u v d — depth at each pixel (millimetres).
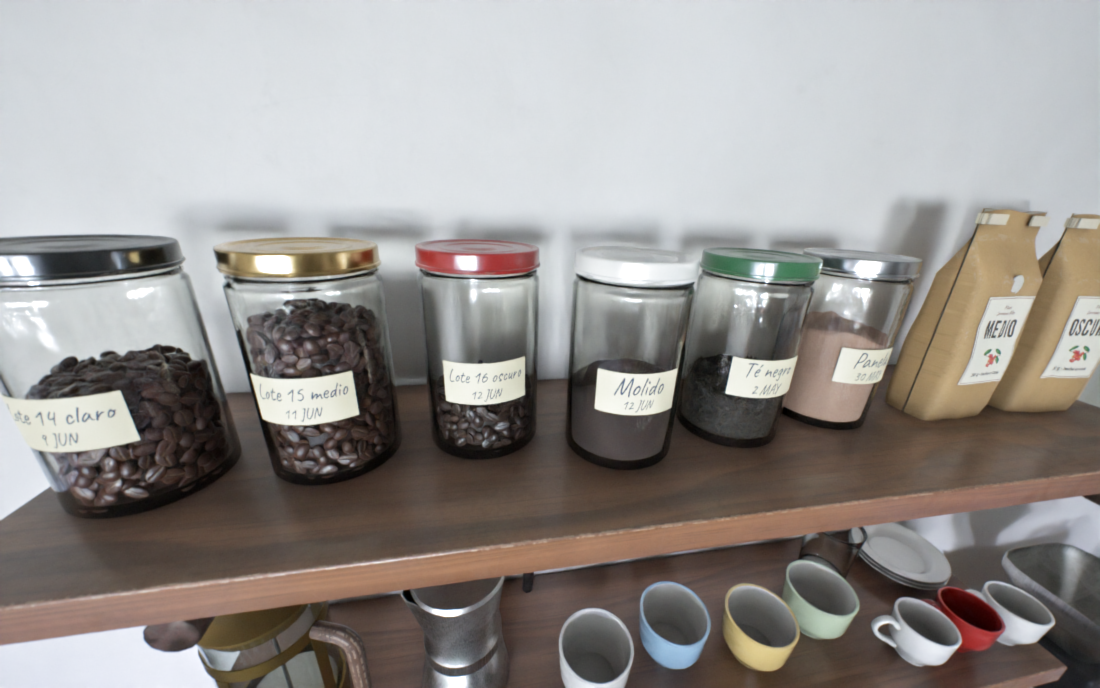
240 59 319
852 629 538
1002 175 497
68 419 225
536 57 357
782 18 384
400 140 360
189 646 234
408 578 242
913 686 476
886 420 419
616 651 479
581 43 360
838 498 302
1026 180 506
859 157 451
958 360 392
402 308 415
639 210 425
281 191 357
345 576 233
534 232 413
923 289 539
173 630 228
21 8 286
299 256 234
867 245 496
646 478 314
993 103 459
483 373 296
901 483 322
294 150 348
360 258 261
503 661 450
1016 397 442
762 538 294
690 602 512
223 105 328
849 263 346
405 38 334
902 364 437
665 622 529
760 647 452
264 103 332
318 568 228
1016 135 480
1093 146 507
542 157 388
